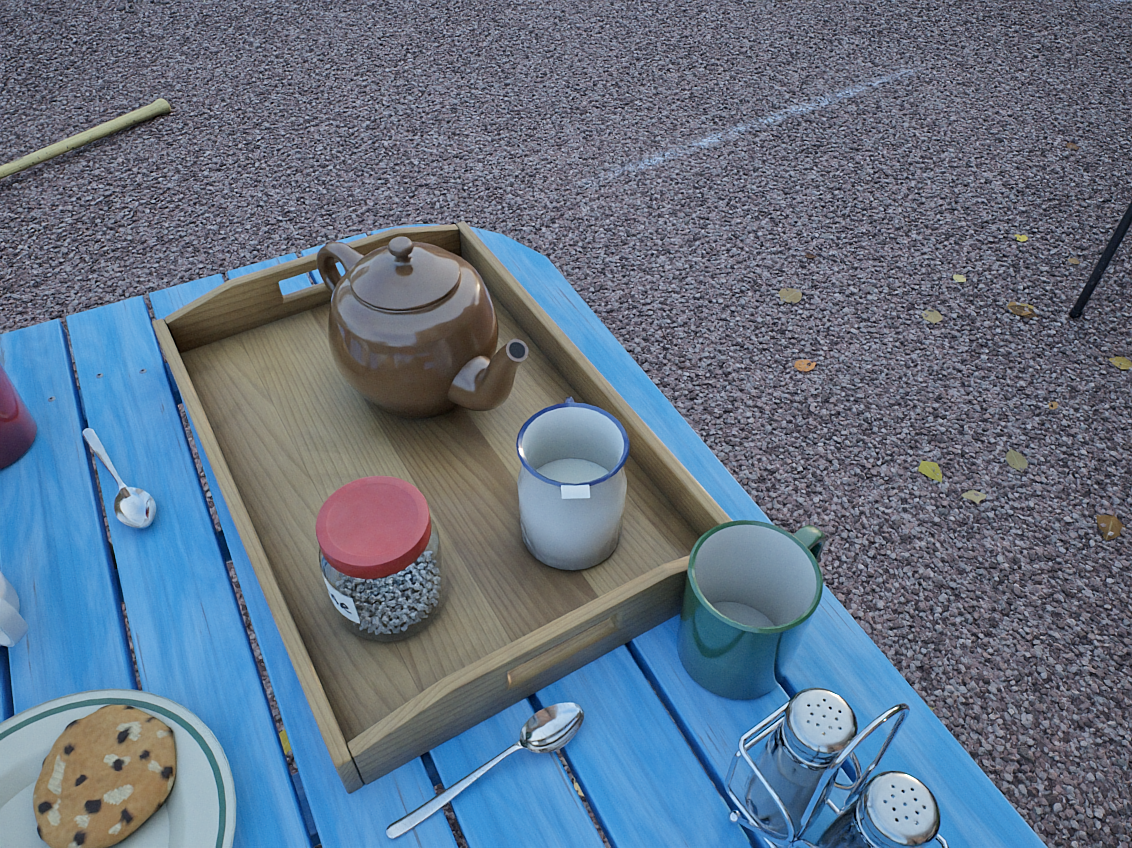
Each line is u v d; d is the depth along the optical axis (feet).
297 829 1.705
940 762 1.797
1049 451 5.518
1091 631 4.648
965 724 4.293
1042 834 3.933
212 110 8.507
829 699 1.443
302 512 2.197
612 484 1.919
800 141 8.143
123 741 1.744
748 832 1.739
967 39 9.668
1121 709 4.349
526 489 1.948
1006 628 4.637
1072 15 10.081
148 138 8.141
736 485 2.297
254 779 1.771
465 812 1.727
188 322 2.549
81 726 1.767
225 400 2.467
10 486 2.290
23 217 7.240
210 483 2.299
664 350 6.161
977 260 6.889
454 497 2.231
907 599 4.763
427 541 1.825
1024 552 4.991
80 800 1.677
